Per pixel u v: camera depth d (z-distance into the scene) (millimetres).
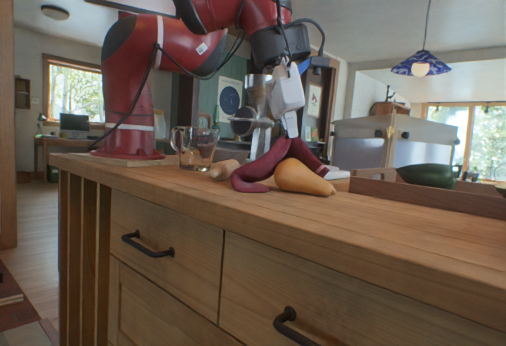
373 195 661
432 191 590
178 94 3581
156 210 643
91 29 4904
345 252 346
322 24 3933
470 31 3779
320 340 397
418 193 605
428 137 1443
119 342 785
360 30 4033
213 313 536
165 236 625
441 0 3067
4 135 2393
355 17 3637
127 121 888
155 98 7007
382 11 3420
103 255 915
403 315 329
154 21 814
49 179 5375
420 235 390
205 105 3926
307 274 406
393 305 336
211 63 899
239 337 495
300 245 385
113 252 785
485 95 6343
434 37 4071
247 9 567
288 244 397
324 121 5463
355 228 398
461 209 562
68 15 4252
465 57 4508
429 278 291
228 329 512
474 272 281
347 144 1697
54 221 3309
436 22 3596
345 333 374
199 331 564
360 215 475
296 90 514
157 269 650
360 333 362
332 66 5230
